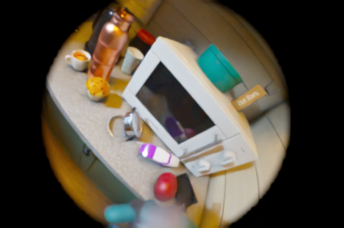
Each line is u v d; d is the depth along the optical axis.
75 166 0.866
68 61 0.328
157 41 0.280
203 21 0.541
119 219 0.123
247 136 0.321
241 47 0.523
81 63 0.335
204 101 0.299
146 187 0.318
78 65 0.336
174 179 0.322
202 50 0.615
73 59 0.317
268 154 0.393
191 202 0.366
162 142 0.453
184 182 0.396
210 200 0.431
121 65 0.544
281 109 0.503
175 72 0.298
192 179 0.450
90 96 0.332
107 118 0.354
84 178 0.865
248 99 0.385
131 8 0.637
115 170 0.291
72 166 0.849
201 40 0.593
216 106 0.291
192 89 0.299
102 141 0.307
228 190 0.410
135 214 0.136
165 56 0.290
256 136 0.525
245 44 0.507
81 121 0.295
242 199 0.334
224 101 0.347
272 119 0.515
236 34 0.505
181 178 0.398
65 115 0.292
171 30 0.632
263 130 0.515
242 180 0.399
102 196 0.878
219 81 0.355
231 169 0.488
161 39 0.274
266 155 0.398
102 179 0.594
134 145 0.367
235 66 0.577
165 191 0.286
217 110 0.294
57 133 0.666
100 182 0.661
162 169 0.387
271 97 0.555
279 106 0.532
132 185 0.296
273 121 0.499
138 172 0.328
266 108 0.591
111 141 0.325
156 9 0.598
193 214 0.361
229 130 0.303
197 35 0.589
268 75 0.518
